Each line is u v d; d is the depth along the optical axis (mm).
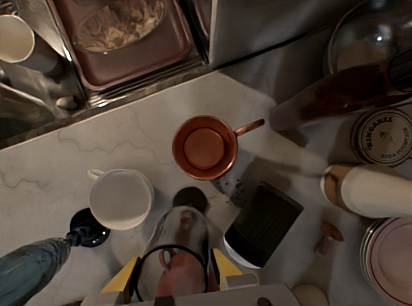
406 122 344
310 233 362
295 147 354
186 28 437
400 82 151
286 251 363
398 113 343
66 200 356
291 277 365
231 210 359
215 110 350
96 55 457
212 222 360
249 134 352
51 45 460
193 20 441
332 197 326
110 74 459
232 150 270
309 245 363
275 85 349
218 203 358
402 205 233
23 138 420
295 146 354
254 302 100
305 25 311
